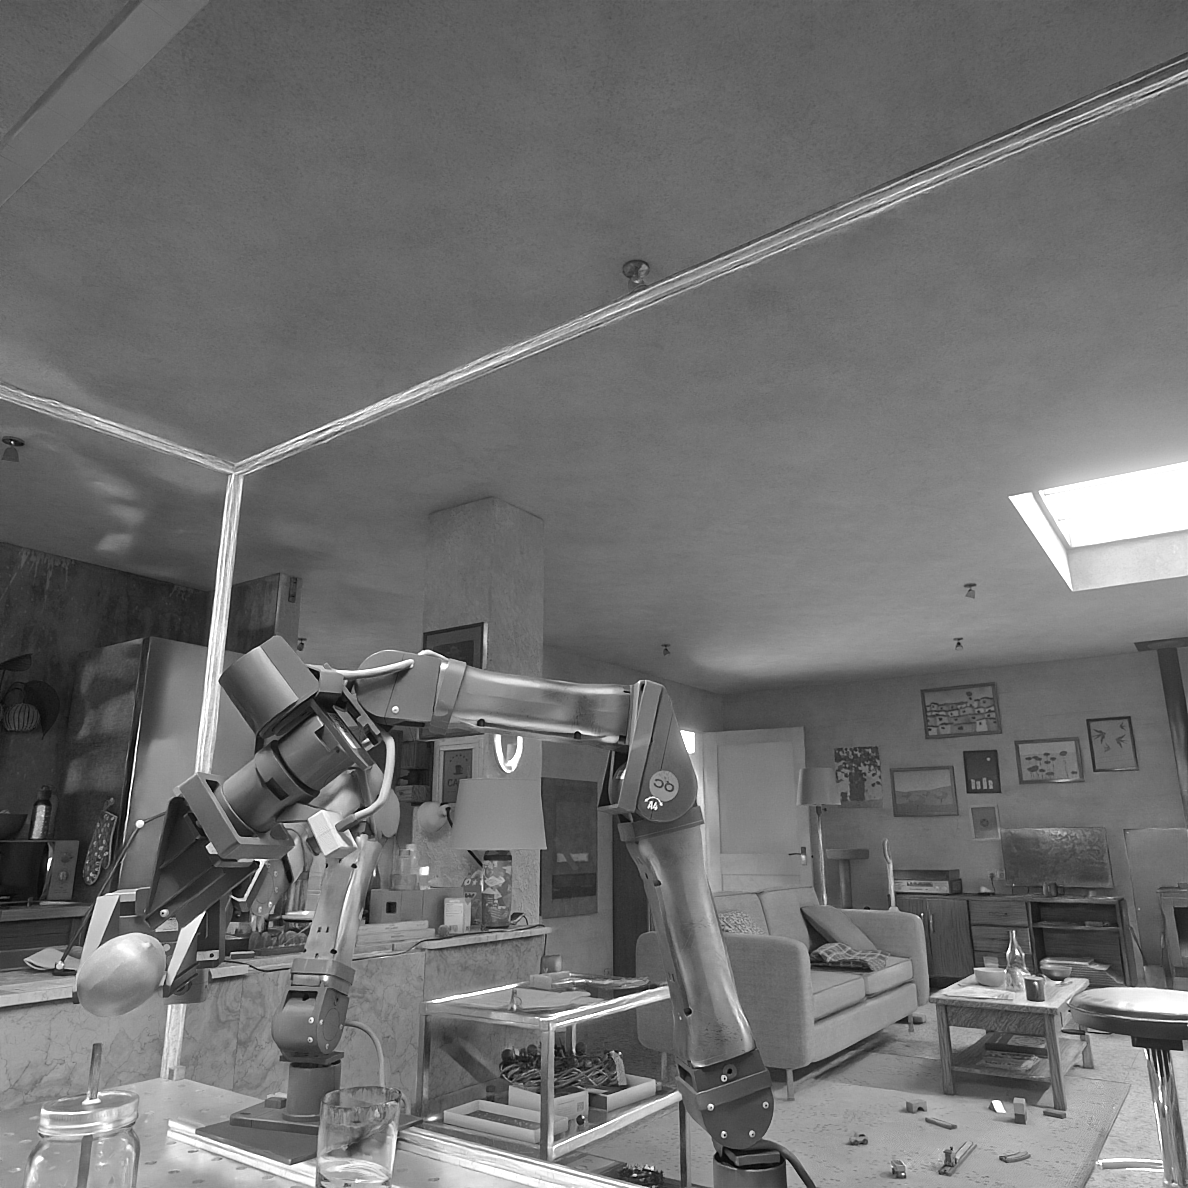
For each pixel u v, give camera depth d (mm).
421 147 1876
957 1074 4482
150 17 770
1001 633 6272
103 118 1798
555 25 1598
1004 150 896
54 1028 1797
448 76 1703
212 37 1619
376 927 2633
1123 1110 3890
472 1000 2477
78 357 2676
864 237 2162
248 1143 1016
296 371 2761
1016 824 7120
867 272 2295
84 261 2237
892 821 7652
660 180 1973
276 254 2214
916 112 1792
